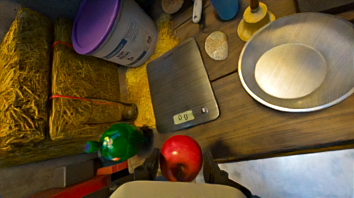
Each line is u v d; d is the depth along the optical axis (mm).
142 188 95
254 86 285
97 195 105
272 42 289
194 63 378
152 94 438
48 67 431
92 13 404
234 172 425
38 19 460
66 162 1059
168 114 396
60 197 625
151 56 489
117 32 361
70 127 401
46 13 499
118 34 366
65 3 483
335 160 323
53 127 380
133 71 528
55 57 449
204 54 387
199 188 98
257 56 303
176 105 387
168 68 421
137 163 450
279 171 371
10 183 811
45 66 424
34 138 345
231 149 315
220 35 347
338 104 240
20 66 373
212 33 365
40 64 415
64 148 609
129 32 386
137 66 517
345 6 242
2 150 365
